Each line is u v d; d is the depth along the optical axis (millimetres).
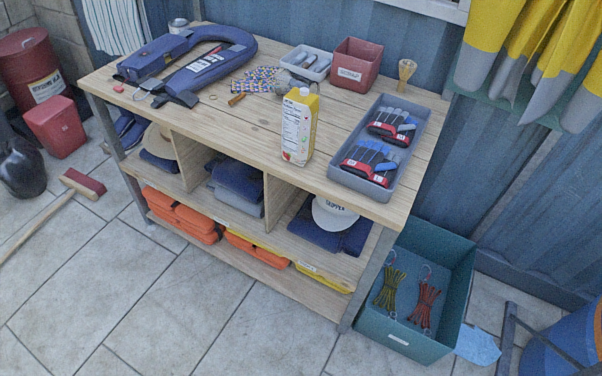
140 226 1649
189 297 1428
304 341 1348
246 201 1152
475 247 1428
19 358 1148
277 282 1409
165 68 1113
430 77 1132
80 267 1461
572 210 1173
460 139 1225
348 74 1067
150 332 1307
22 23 1966
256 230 1145
